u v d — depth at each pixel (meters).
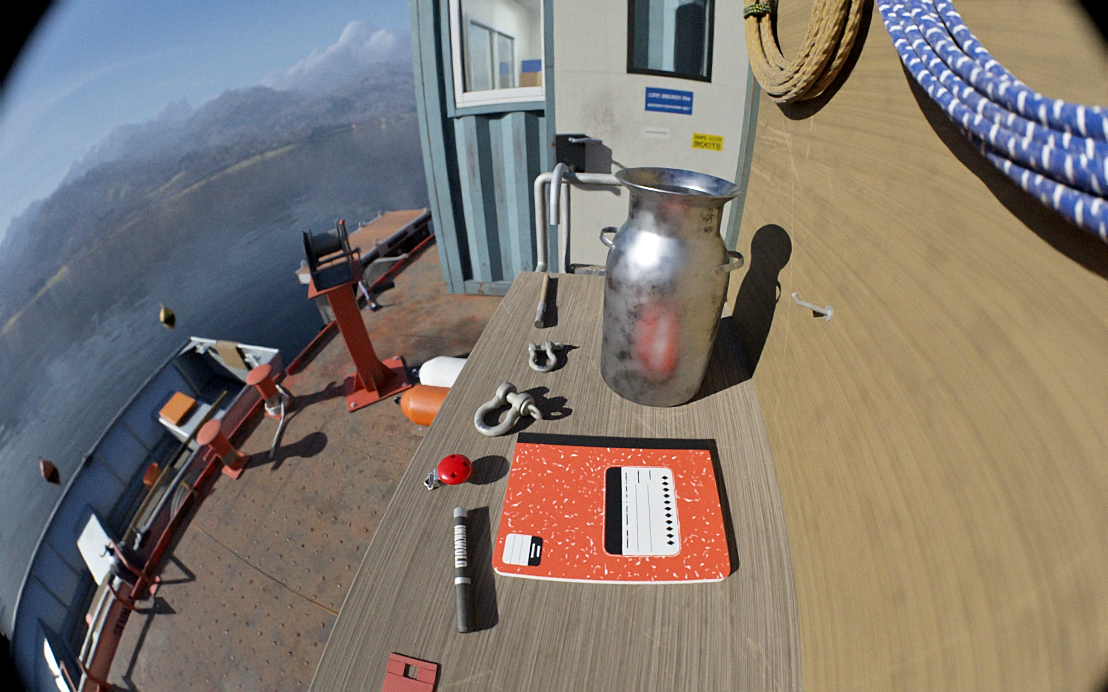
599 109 1.328
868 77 0.205
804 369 0.389
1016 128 0.058
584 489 0.416
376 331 2.143
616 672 0.267
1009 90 0.050
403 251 4.160
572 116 1.341
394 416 1.602
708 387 0.558
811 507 0.324
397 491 0.420
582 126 1.372
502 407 0.532
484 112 1.664
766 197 0.524
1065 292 0.063
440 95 1.634
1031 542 0.068
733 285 0.718
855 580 0.218
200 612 0.758
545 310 0.713
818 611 0.255
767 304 0.525
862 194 0.260
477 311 2.280
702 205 0.356
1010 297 0.105
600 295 0.777
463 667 0.268
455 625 0.301
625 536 0.369
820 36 0.215
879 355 0.245
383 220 4.354
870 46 0.184
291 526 1.132
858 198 0.268
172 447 1.901
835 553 0.259
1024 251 0.089
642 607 0.317
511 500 0.405
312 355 1.970
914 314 0.200
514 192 1.957
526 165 1.842
